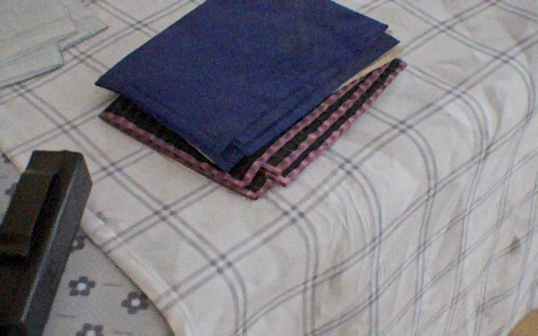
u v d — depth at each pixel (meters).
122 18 0.697
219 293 0.501
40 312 0.476
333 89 0.592
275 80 0.592
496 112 0.624
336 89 0.600
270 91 0.584
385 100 0.619
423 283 0.672
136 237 0.532
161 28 0.687
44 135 0.599
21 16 0.686
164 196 0.557
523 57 0.648
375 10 0.699
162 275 0.508
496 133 0.630
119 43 0.674
